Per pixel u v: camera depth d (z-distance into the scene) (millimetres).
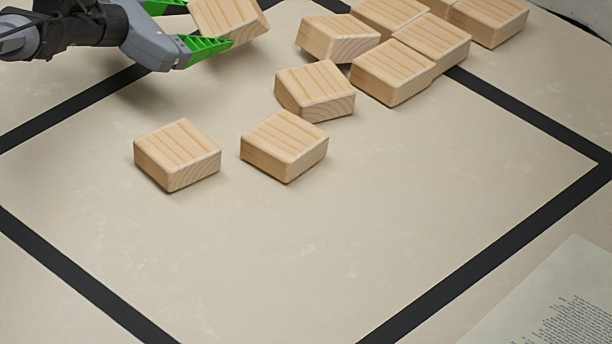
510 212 1386
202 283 1326
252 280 1327
